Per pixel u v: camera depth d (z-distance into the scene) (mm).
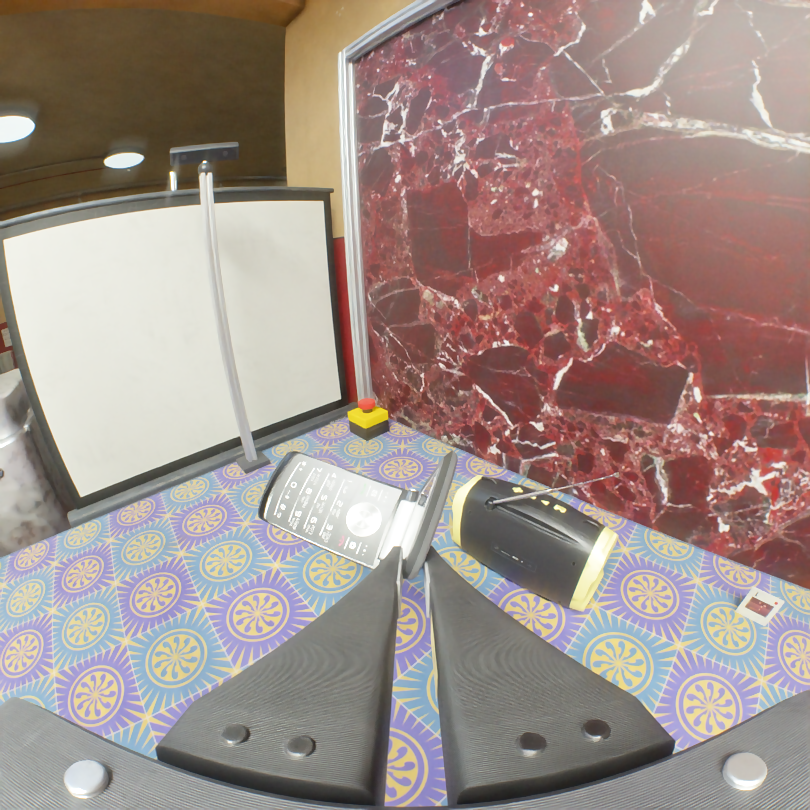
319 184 989
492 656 63
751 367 322
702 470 400
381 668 60
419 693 292
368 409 808
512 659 61
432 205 604
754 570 351
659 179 334
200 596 394
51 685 212
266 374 927
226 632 349
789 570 310
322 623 78
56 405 549
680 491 431
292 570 453
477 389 669
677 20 214
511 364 597
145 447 726
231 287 793
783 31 132
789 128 191
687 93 259
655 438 445
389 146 624
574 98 361
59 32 522
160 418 742
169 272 674
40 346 499
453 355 687
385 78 563
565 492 588
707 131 265
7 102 700
